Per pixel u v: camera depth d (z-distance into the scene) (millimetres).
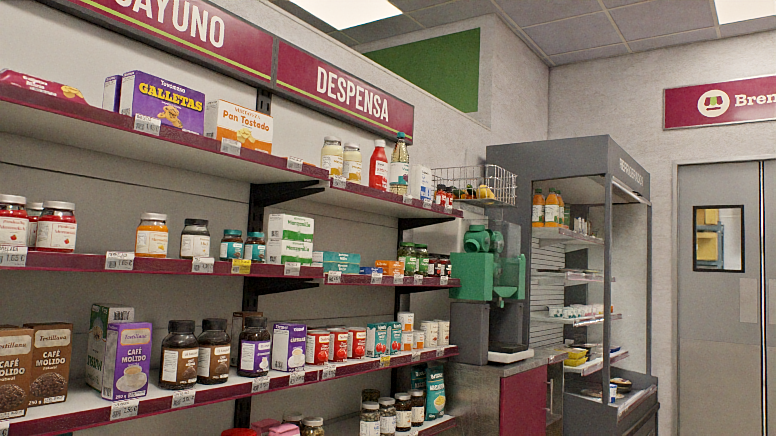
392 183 2241
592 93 4606
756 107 3943
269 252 1703
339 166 1903
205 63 1786
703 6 3671
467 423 2494
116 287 1572
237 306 1925
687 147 4173
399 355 2158
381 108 2568
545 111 4745
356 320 2471
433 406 2427
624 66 4485
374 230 2590
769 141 3891
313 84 2189
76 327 1481
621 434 3119
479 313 2529
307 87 2160
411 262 2278
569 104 4704
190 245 1428
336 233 2365
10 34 1360
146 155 1545
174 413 1719
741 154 3976
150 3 1618
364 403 2094
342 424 2300
